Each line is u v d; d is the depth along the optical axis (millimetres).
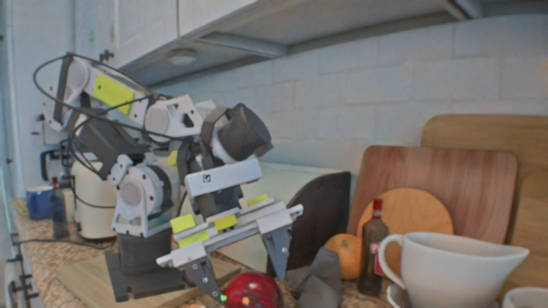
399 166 587
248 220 414
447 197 514
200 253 405
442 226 498
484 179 473
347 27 673
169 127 451
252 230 424
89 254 688
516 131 456
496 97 493
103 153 520
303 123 831
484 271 329
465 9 459
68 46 1351
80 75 507
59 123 554
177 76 1291
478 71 507
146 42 795
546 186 407
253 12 529
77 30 1309
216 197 407
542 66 425
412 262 386
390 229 562
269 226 407
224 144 428
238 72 1008
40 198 952
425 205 526
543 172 412
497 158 462
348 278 541
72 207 890
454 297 350
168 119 448
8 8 1181
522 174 447
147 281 503
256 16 576
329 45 746
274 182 652
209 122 419
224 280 548
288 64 844
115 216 531
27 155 1324
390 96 643
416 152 566
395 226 557
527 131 443
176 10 667
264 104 933
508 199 443
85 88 520
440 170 529
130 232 522
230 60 1014
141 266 527
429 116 587
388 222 568
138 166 506
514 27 447
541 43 417
